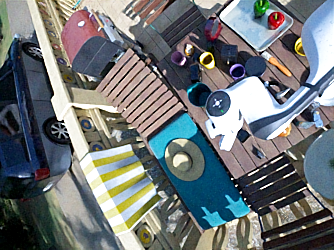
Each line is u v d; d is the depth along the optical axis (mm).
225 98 357
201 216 1331
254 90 355
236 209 1195
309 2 1137
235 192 1204
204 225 1321
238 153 836
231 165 854
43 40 1374
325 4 236
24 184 2512
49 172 2467
